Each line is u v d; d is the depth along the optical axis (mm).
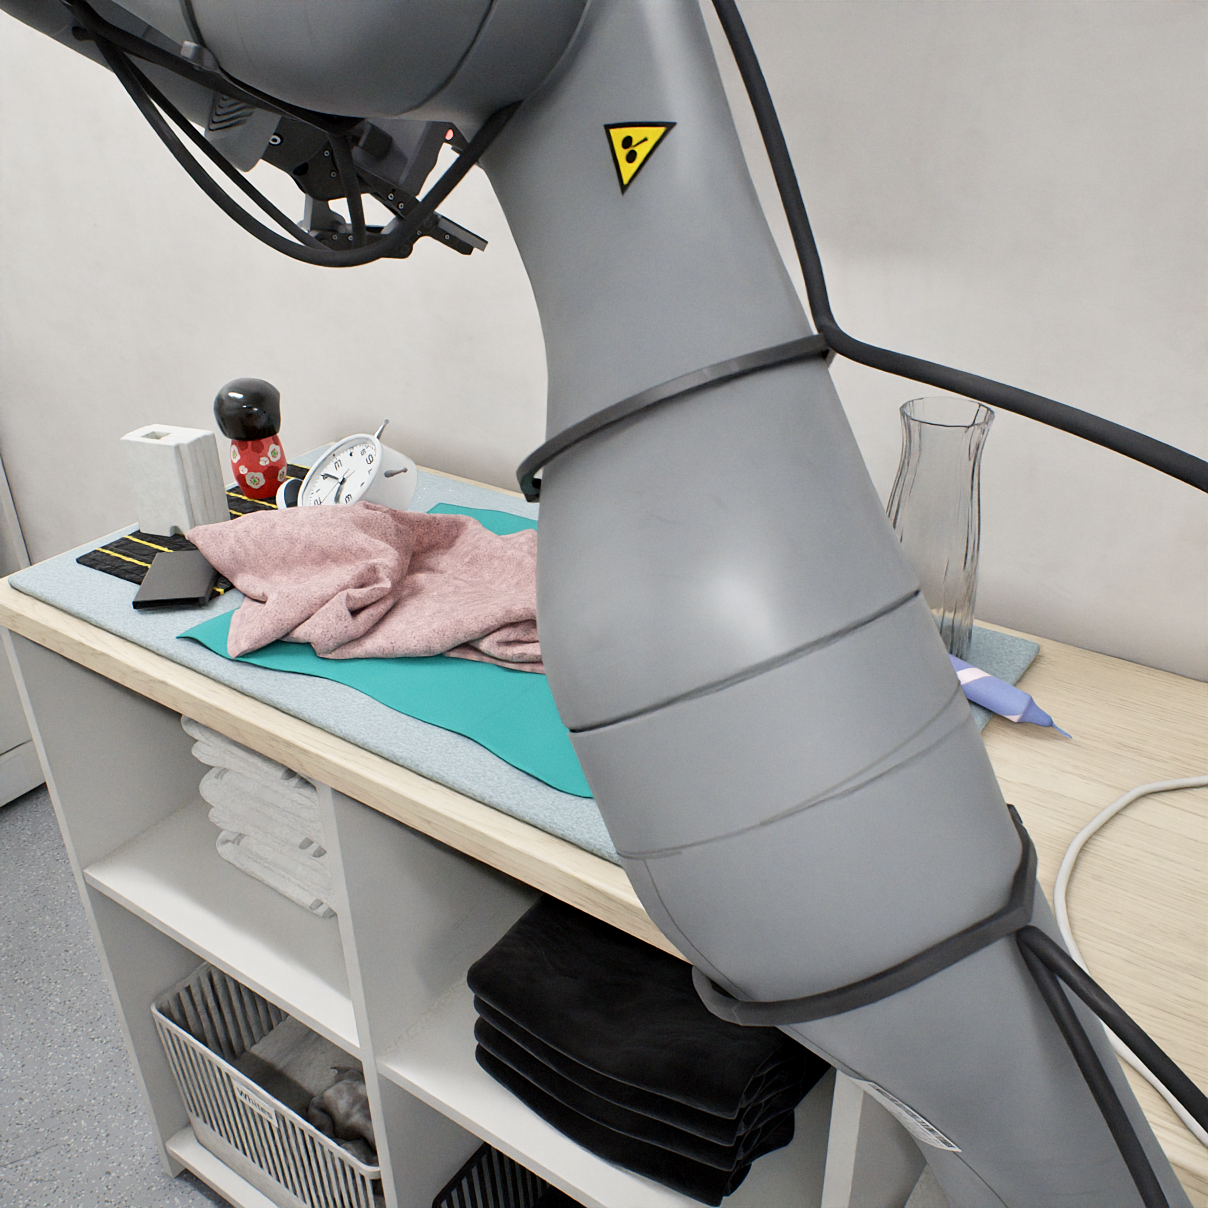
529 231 314
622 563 254
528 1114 995
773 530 247
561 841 780
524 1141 972
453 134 634
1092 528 939
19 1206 1494
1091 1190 273
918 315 951
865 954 248
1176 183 808
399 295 1278
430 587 1023
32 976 1834
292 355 1422
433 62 262
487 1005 984
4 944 1895
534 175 310
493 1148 1278
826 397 268
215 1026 1477
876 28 880
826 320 262
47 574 1111
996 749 860
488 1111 998
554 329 303
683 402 261
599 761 266
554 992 955
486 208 1161
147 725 1295
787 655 243
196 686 956
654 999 954
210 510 1164
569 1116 975
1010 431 946
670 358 267
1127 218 834
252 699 937
